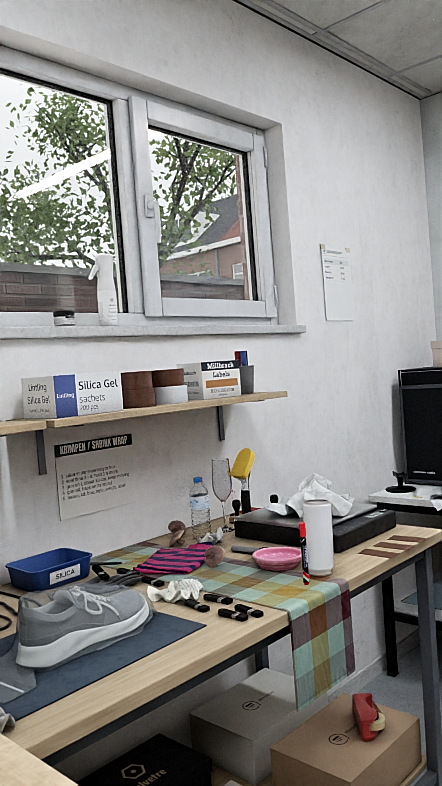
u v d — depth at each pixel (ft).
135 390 5.682
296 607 4.287
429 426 9.463
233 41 7.553
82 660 3.694
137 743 6.208
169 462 6.625
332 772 5.277
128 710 3.267
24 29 5.571
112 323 6.121
